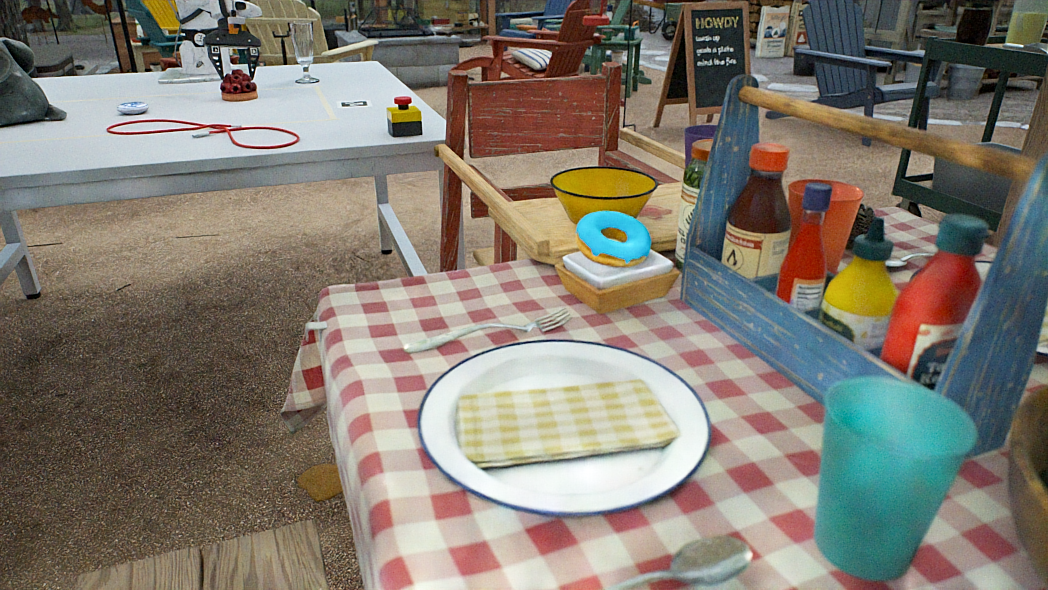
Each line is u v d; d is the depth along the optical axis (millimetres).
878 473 441
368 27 7007
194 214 3413
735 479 583
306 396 961
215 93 2074
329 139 1561
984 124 5178
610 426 628
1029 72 2490
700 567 495
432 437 601
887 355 607
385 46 6313
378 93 2066
